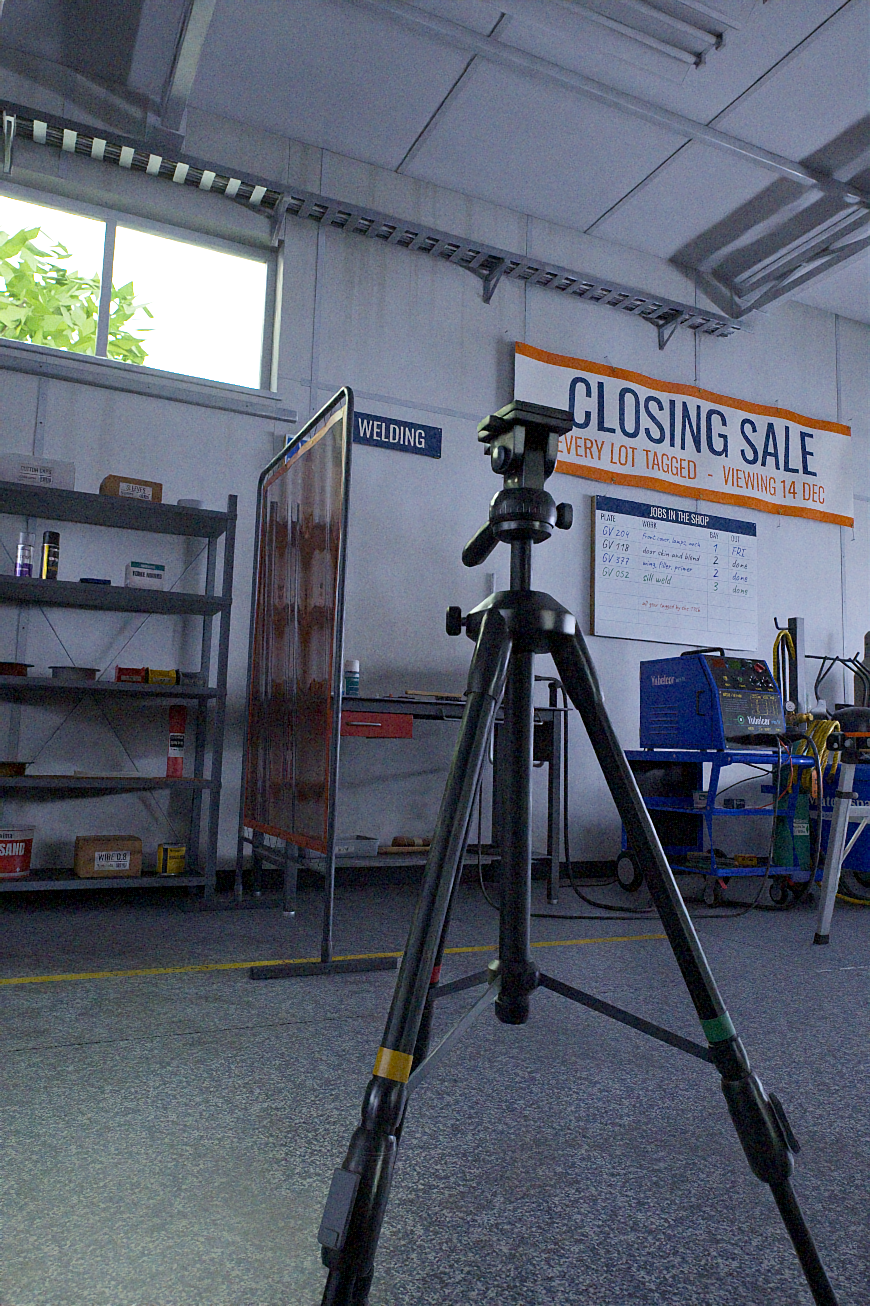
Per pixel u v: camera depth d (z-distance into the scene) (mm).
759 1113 742
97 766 3891
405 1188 1337
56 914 3375
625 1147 1503
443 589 4683
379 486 4585
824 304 6041
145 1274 1099
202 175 4189
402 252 4774
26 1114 1559
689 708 4237
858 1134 1586
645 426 5297
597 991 2506
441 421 4774
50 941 2916
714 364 5641
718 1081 1828
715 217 5115
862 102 4195
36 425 3917
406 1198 1307
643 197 4954
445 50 3963
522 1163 1432
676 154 4589
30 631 3830
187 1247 1162
